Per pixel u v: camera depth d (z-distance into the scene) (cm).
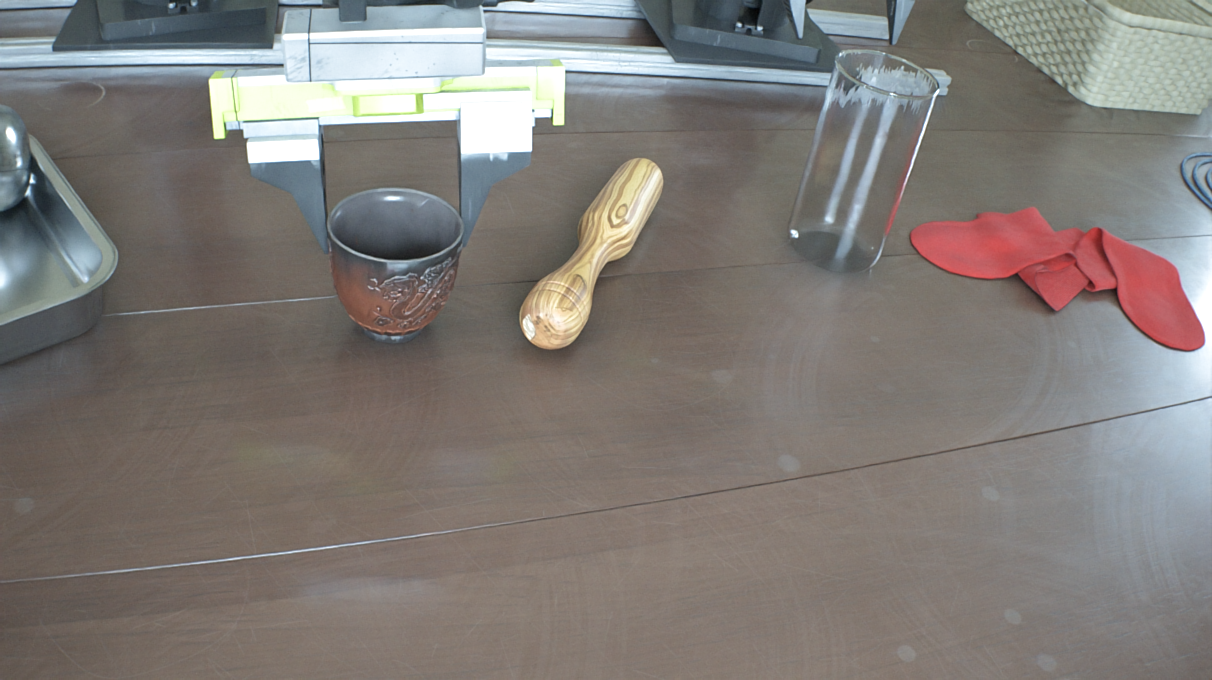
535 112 56.0
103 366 53.7
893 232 77.9
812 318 67.2
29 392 51.2
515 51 89.4
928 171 87.4
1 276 58.1
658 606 47.2
